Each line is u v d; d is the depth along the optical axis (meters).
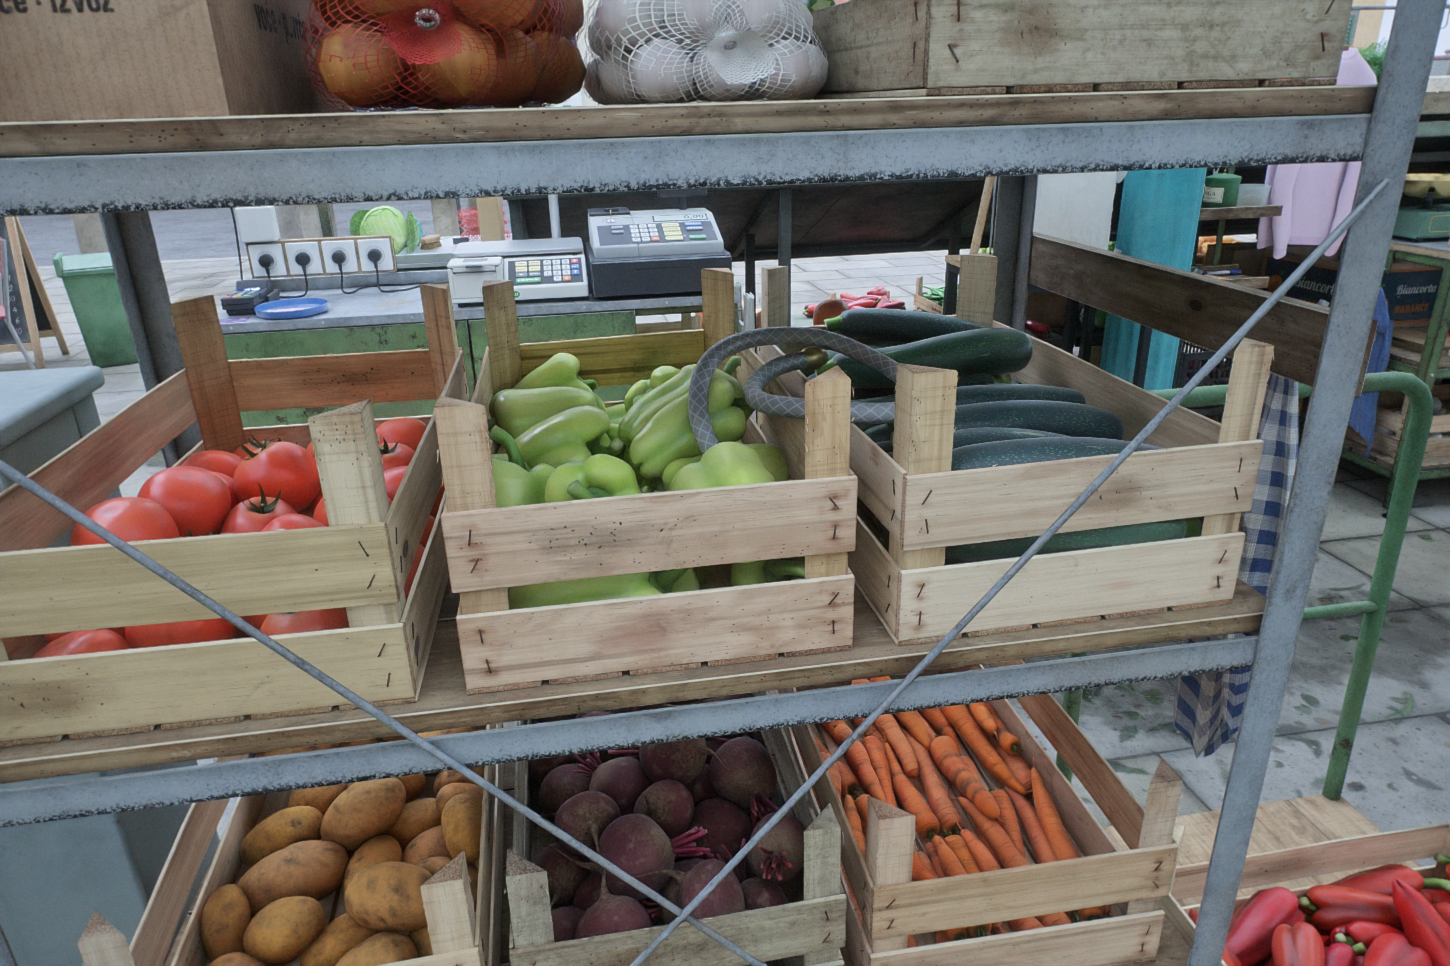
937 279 7.281
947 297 2.947
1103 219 2.664
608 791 1.024
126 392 4.863
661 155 0.552
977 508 0.700
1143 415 0.871
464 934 0.780
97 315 5.253
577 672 0.695
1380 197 0.637
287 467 0.892
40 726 0.641
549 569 0.661
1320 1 0.609
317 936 0.923
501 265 2.339
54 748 0.641
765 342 0.927
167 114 0.566
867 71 0.679
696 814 1.023
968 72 0.583
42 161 0.500
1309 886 1.325
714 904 0.869
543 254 2.466
